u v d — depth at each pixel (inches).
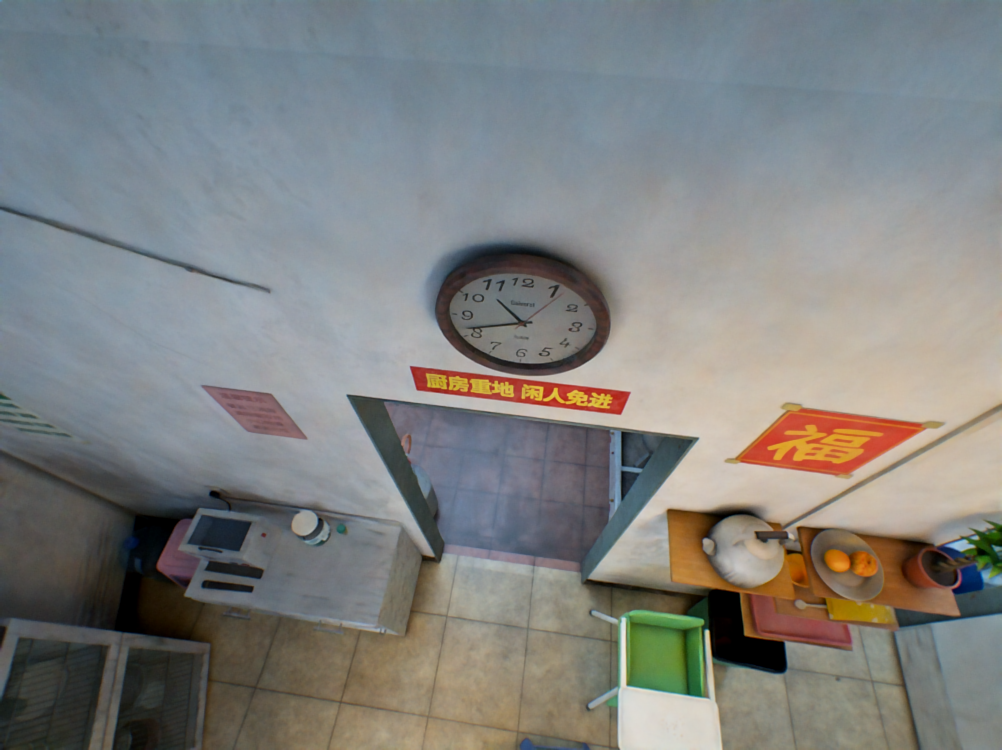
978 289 27.42
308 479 75.13
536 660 105.97
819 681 104.28
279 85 22.94
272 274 34.71
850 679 104.55
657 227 26.82
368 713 100.28
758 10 18.04
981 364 32.60
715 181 24.05
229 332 42.09
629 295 31.61
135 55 22.66
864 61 18.95
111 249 34.80
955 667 92.79
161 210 30.87
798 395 38.50
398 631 98.76
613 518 83.58
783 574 59.56
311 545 87.46
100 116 25.68
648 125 22.17
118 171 28.66
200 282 36.65
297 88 22.94
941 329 30.40
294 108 23.81
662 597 113.49
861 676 104.89
